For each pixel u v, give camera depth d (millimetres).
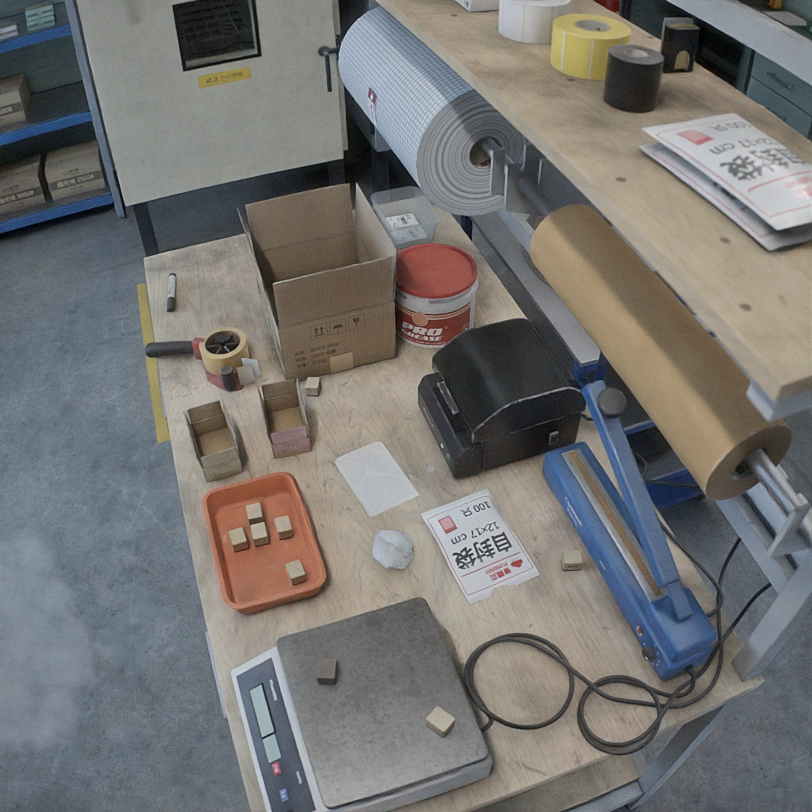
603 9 1054
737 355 538
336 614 1209
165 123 2747
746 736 1764
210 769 1771
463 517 1309
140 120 2703
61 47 3268
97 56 2474
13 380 2777
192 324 1719
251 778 1019
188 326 1714
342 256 1727
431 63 1301
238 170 2991
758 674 1093
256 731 1025
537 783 1005
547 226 1052
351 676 1025
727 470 790
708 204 657
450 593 1231
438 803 989
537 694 1101
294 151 3015
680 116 787
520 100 809
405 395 1544
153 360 2825
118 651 2002
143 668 1967
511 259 1821
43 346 2909
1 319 3045
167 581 2163
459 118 1235
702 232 625
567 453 1336
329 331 1512
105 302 3087
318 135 2999
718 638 1133
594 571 1247
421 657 1043
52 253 3370
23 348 2906
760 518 1033
